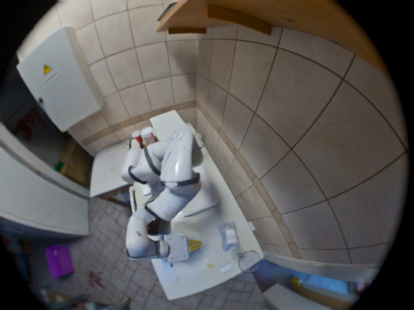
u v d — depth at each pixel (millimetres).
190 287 376
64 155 1208
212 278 406
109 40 299
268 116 339
